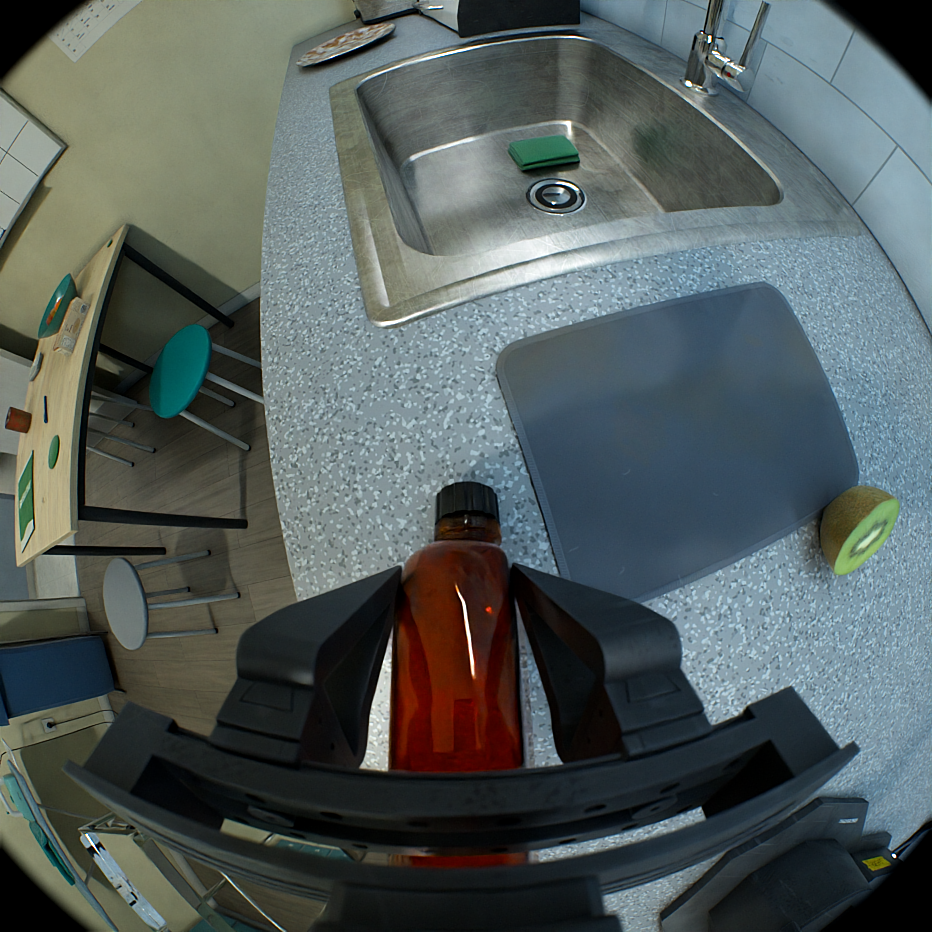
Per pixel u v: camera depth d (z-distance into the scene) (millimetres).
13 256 513
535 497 187
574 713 84
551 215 408
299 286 245
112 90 323
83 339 638
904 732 86
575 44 290
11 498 1583
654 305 190
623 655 62
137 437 1490
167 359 907
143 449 1370
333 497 208
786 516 154
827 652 132
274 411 227
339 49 382
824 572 143
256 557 1216
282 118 336
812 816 92
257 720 51
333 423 216
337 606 88
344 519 204
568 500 181
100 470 1544
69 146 375
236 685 58
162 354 920
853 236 165
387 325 220
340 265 241
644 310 190
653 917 104
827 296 167
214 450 1341
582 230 207
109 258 710
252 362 1215
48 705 751
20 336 808
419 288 220
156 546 1338
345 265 240
